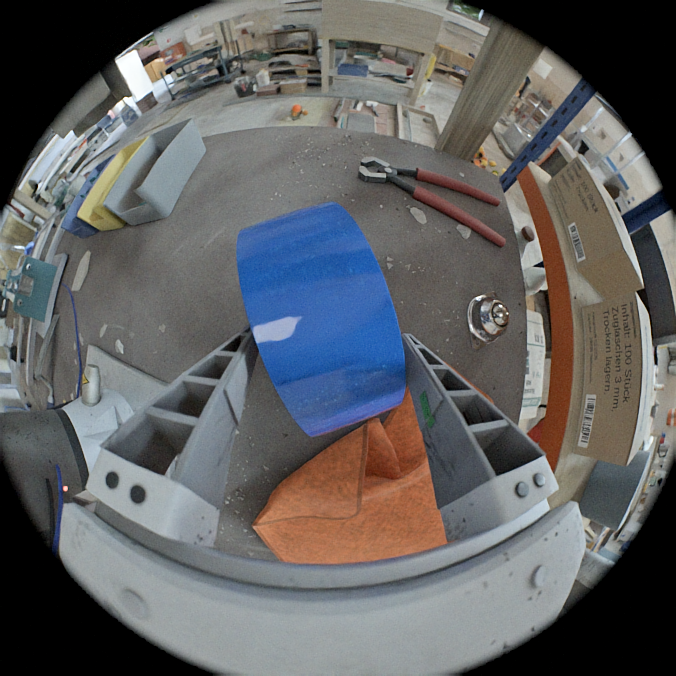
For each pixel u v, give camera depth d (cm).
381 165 21.9
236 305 20.1
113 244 20.6
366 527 17.5
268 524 17.0
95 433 10.8
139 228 21.0
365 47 81.3
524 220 118.7
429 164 23.8
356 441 17.2
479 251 22.1
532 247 115.3
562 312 18.7
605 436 9.8
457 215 21.3
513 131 112.0
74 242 20.5
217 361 6.9
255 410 19.0
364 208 22.1
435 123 125.5
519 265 22.3
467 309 21.1
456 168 24.1
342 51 120.1
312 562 16.5
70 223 15.6
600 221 11.1
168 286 20.1
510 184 29.7
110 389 16.3
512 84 7.0
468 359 20.4
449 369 7.5
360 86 138.4
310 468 17.3
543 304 109.4
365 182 22.6
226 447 5.4
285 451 18.6
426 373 7.3
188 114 128.4
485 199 22.5
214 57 123.7
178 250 20.7
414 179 23.1
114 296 19.6
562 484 14.0
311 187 22.2
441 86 157.0
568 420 15.2
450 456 5.2
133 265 20.3
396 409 19.2
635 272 8.4
